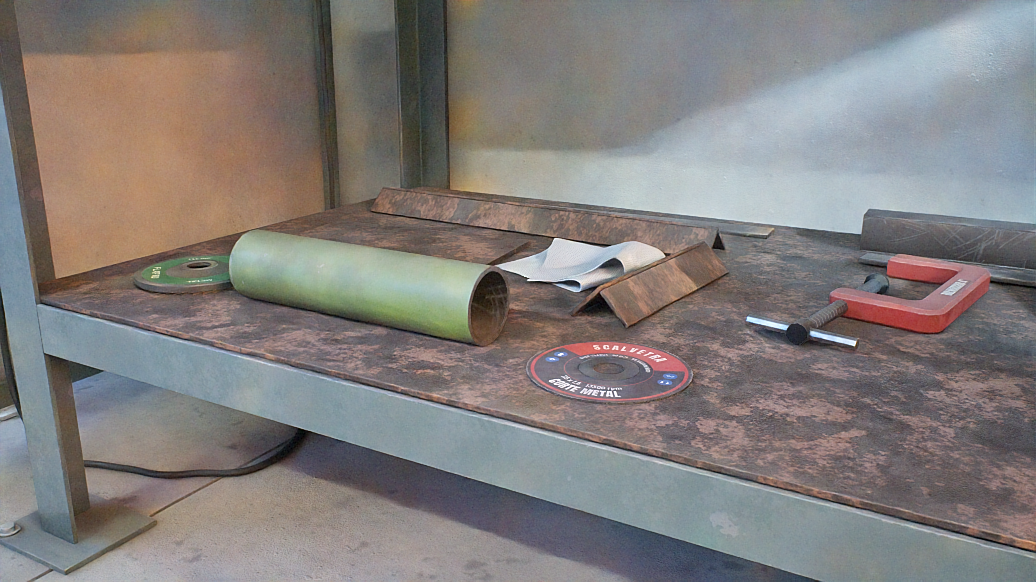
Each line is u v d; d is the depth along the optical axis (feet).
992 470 1.562
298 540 2.811
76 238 3.572
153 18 3.733
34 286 2.514
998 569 1.365
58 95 3.419
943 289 2.408
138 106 3.731
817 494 1.500
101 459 3.331
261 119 4.338
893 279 2.744
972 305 2.489
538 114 4.144
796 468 1.567
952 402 1.845
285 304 2.433
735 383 1.940
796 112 3.559
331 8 4.596
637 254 2.687
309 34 4.538
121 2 3.593
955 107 3.271
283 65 4.413
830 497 1.490
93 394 3.917
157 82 3.795
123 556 2.723
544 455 1.749
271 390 2.109
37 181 2.630
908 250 3.002
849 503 1.476
